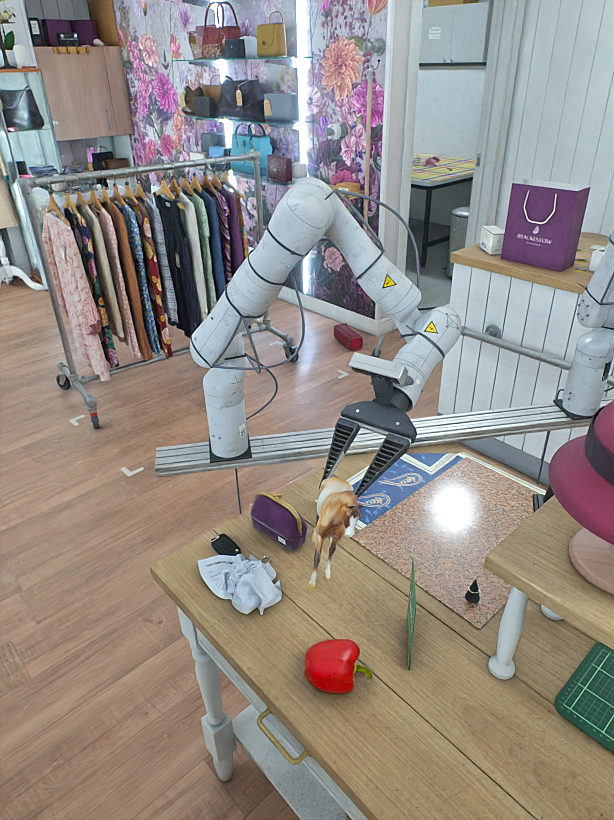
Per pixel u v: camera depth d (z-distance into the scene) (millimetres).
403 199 3652
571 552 824
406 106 3379
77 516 2471
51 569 2214
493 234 2417
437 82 5903
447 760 834
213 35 3848
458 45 5939
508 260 2396
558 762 829
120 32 5030
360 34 3255
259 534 1240
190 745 1633
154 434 3004
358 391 3350
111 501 2551
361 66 3326
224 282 3225
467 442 2848
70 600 2084
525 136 4065
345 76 3434
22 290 4974
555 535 868
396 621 1042
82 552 2288
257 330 3750
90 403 2980
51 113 4942
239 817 1475
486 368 2608
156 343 3167
